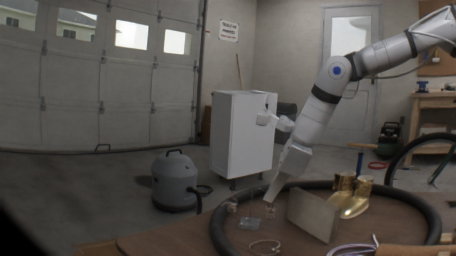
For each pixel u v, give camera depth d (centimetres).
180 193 171.5
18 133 185.7
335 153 352.2
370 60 62.6
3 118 175.6
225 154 239.1
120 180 206.9
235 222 62.4
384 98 363.5
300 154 58.0
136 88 311.1
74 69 251.2
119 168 233.6
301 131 62.4
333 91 62.6
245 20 490.2
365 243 48.1
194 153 327.2
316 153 355.5
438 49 331.2
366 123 369.7
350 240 50.8
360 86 387.9
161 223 151.1
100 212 142.5
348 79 62.3
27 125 196.3
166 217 161.3
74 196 151.1
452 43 55.1
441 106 266.2
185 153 322.2
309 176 269.9
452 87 296.3
